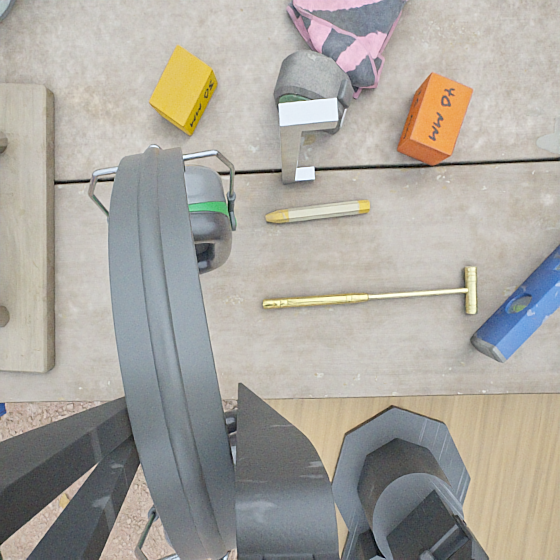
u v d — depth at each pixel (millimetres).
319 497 63
